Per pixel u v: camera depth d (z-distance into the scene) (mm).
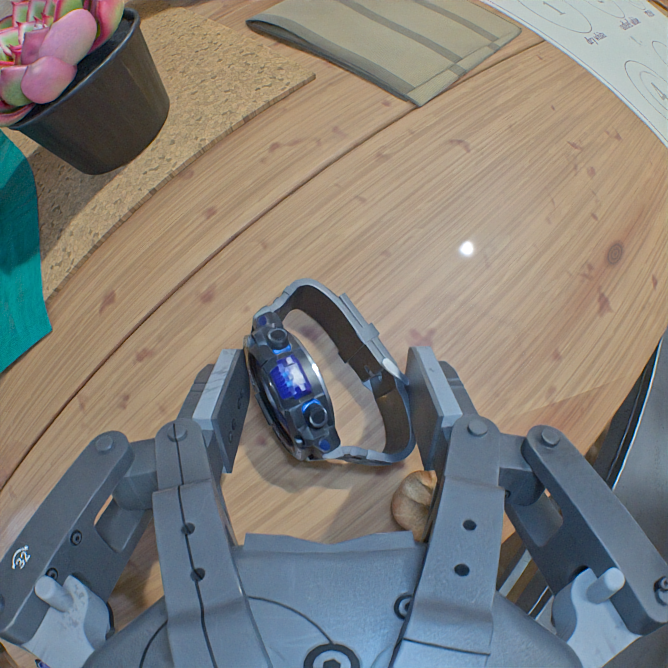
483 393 136
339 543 56
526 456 73
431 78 162
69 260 158
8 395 153
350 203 154
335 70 172
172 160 162
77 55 88
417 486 116
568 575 53
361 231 152
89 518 57
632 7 188
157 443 74
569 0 184
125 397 147
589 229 144
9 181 177
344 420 139
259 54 174
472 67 165
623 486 257
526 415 133
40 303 154
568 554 55
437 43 166
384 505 131
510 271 144
